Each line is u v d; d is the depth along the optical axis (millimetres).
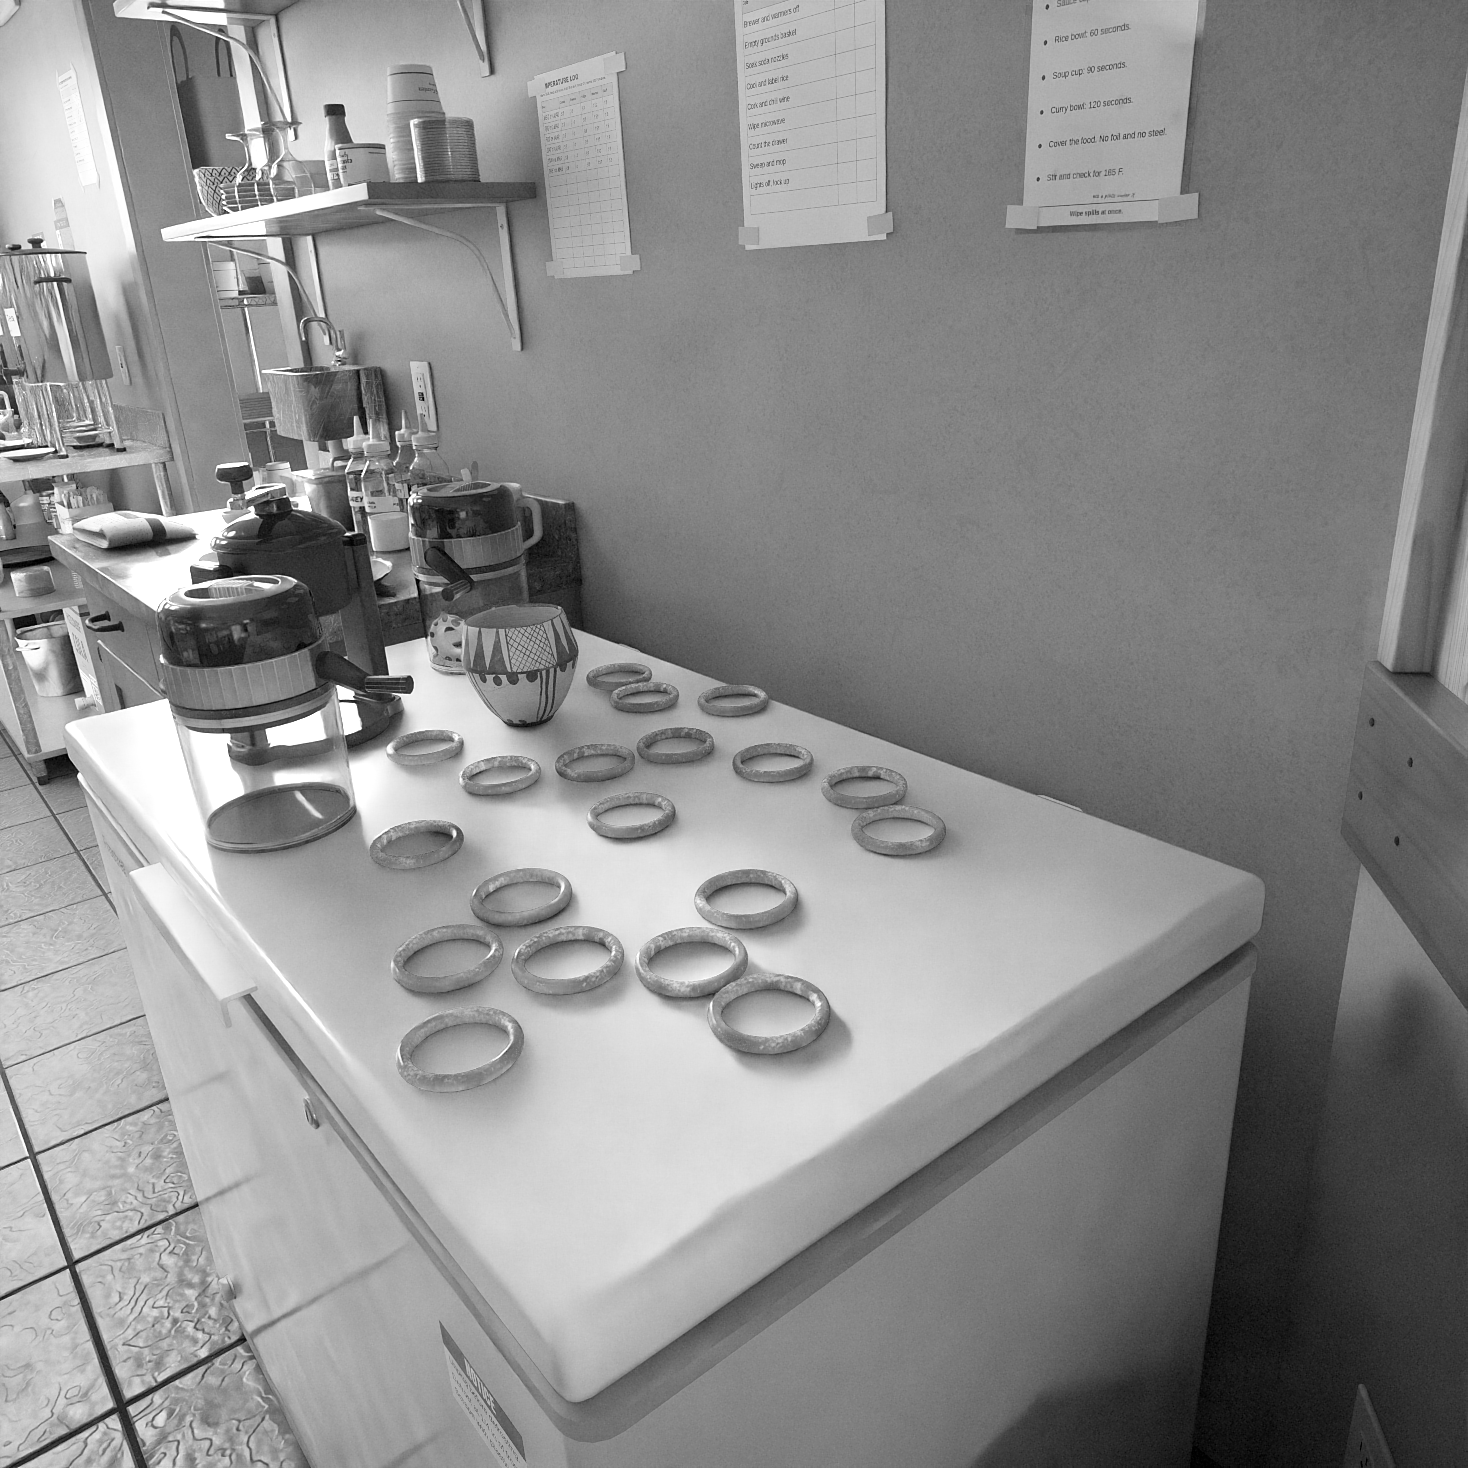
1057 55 955
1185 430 957
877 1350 686
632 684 1312
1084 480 1045
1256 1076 1071
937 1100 663
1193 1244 947
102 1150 1938
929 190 1092
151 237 3131
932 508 1194
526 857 954
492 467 1913
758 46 1209
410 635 1638
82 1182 1869
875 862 915
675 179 1368
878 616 1298
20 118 3817
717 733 1188
